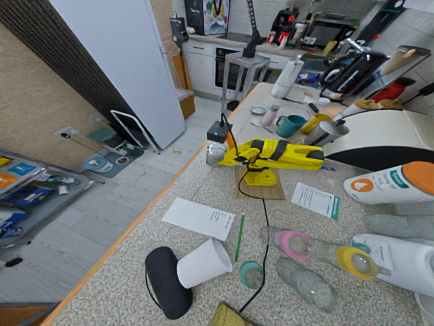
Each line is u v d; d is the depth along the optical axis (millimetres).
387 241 281
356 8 1231
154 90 1024
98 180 1296
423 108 482
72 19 524
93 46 613
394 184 312
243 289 275
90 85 852
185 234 328
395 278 249
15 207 955
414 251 239
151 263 262
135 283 271
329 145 516
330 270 303
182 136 1725
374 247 277
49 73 850
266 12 1441
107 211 1135
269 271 295
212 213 354
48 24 538
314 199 403
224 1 1370
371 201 377
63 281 867
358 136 440
